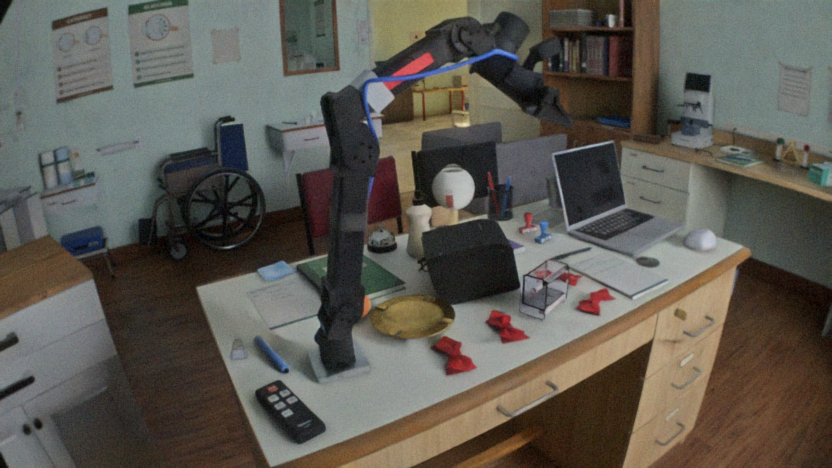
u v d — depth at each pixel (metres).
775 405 1.644
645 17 2.749
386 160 1.973
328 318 0.877
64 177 2.814
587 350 0.920
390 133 7.747
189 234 3.534
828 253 2.221
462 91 9.148
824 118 2.082
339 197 0.766
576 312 1.021
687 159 2.384
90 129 2.924
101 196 3.100
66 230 3.006
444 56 0.758
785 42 2.163
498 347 0.918
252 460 1.597
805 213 2.318
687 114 2.613
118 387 1.317
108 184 3.108
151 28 2.946
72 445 1.175
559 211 1.624
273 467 0.647
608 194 1.541
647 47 2.830
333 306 0.812
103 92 2.902
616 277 1.144
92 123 2.921
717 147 2.592
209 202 3.252
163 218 3.405
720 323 1.349
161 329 2.427
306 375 0.854
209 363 2.151
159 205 3.362
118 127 3.037
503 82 0.814
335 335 0.820
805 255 2.361
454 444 0.835
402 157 6.043
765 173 2.045
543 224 1.366
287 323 1.021
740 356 1.990
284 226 3.874
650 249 1.307
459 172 1.385
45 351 1.100
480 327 0.987
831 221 2.174
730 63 2.519
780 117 2.330
